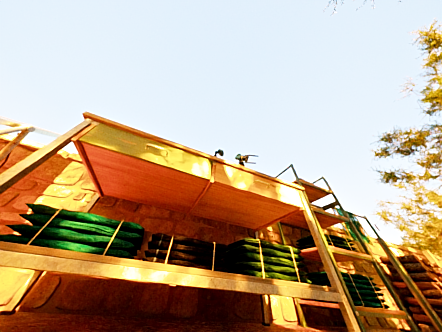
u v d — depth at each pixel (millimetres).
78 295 831
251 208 1088
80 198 1142
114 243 569
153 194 1042
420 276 1651
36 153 567
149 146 816
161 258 657
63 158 1298
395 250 2399
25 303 750
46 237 517
